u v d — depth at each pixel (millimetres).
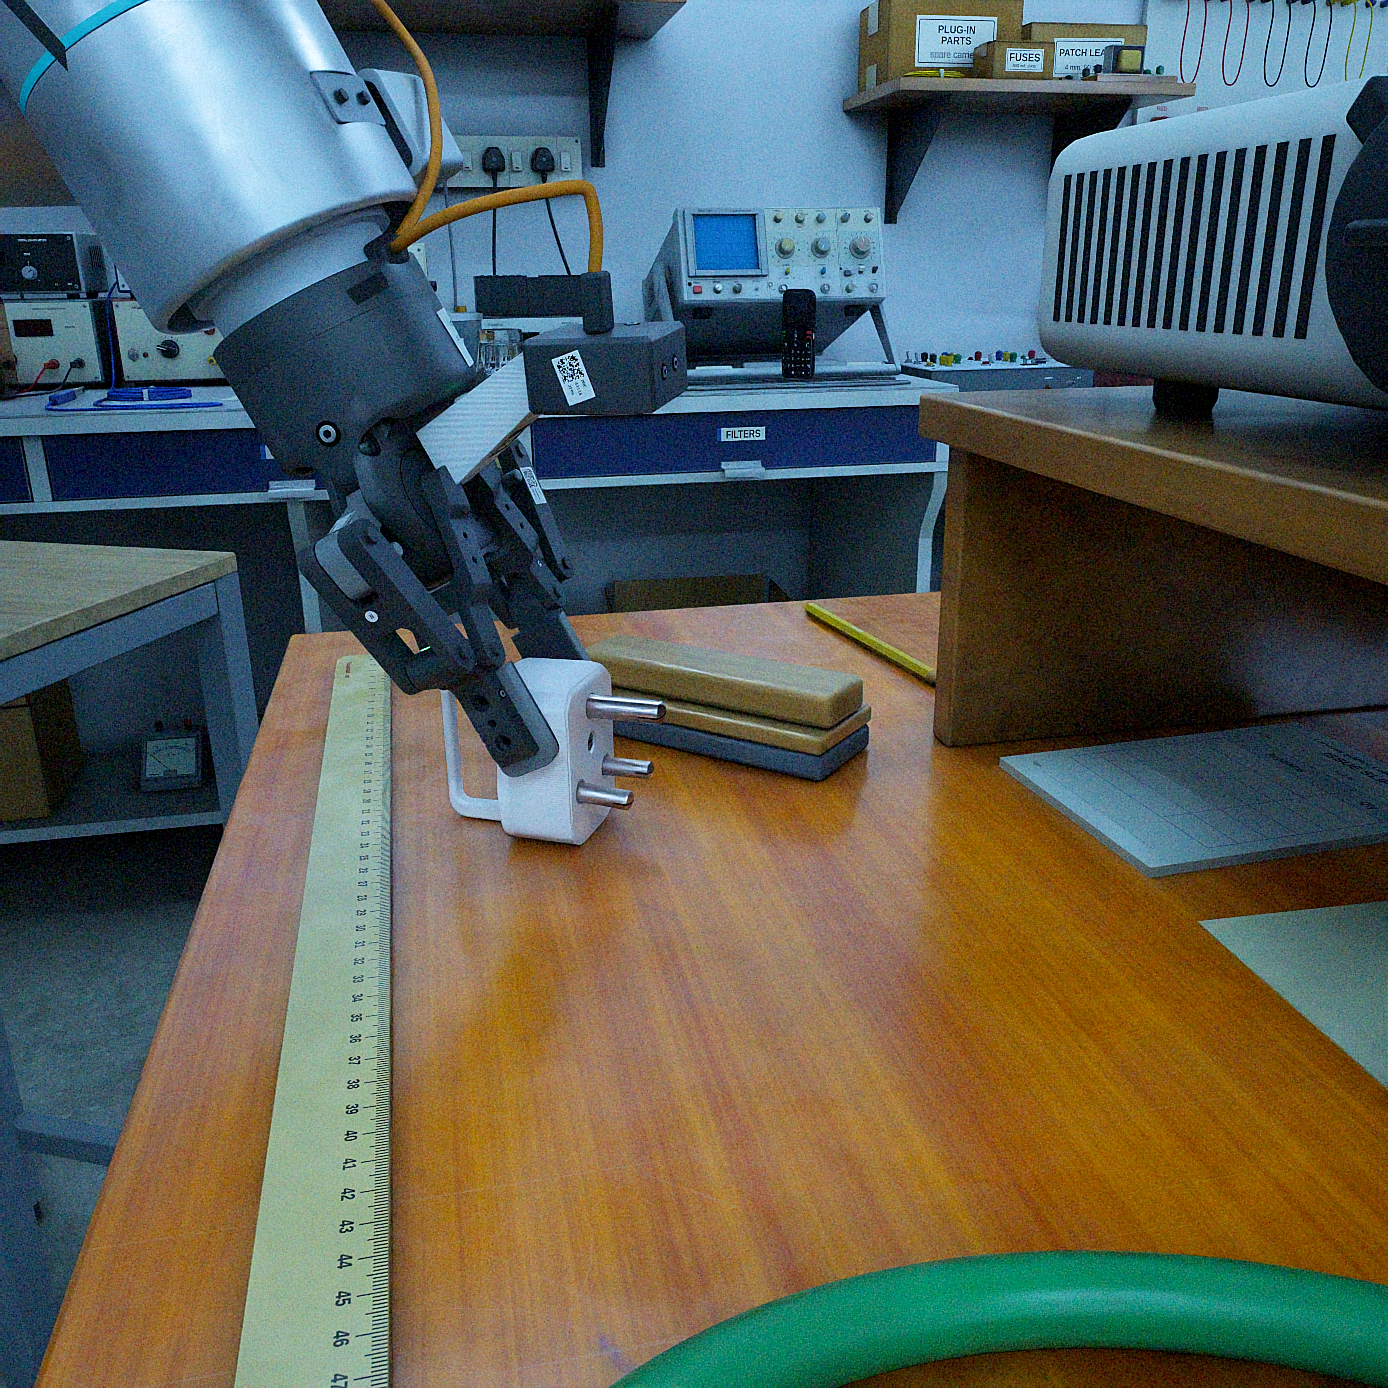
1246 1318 223
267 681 2322
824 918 396
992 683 529
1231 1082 314
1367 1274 254
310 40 370
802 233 1891
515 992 357
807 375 1802
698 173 2197
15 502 1562
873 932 387
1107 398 479
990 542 508
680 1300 250
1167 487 342
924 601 772
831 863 433
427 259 2147
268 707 597
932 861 433
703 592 2387
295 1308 241
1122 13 2265
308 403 384
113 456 1565
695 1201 276
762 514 2425
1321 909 397
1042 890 412
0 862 2125
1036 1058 325
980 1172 284
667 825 464
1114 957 372
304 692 617
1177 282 379
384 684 608
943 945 380
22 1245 827
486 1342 240
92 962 1811
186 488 1595
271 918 400
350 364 381
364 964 361
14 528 2144
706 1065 323
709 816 471
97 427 1533
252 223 358
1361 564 273
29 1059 1588
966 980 361
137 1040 1625
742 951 377
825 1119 302
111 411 1540
